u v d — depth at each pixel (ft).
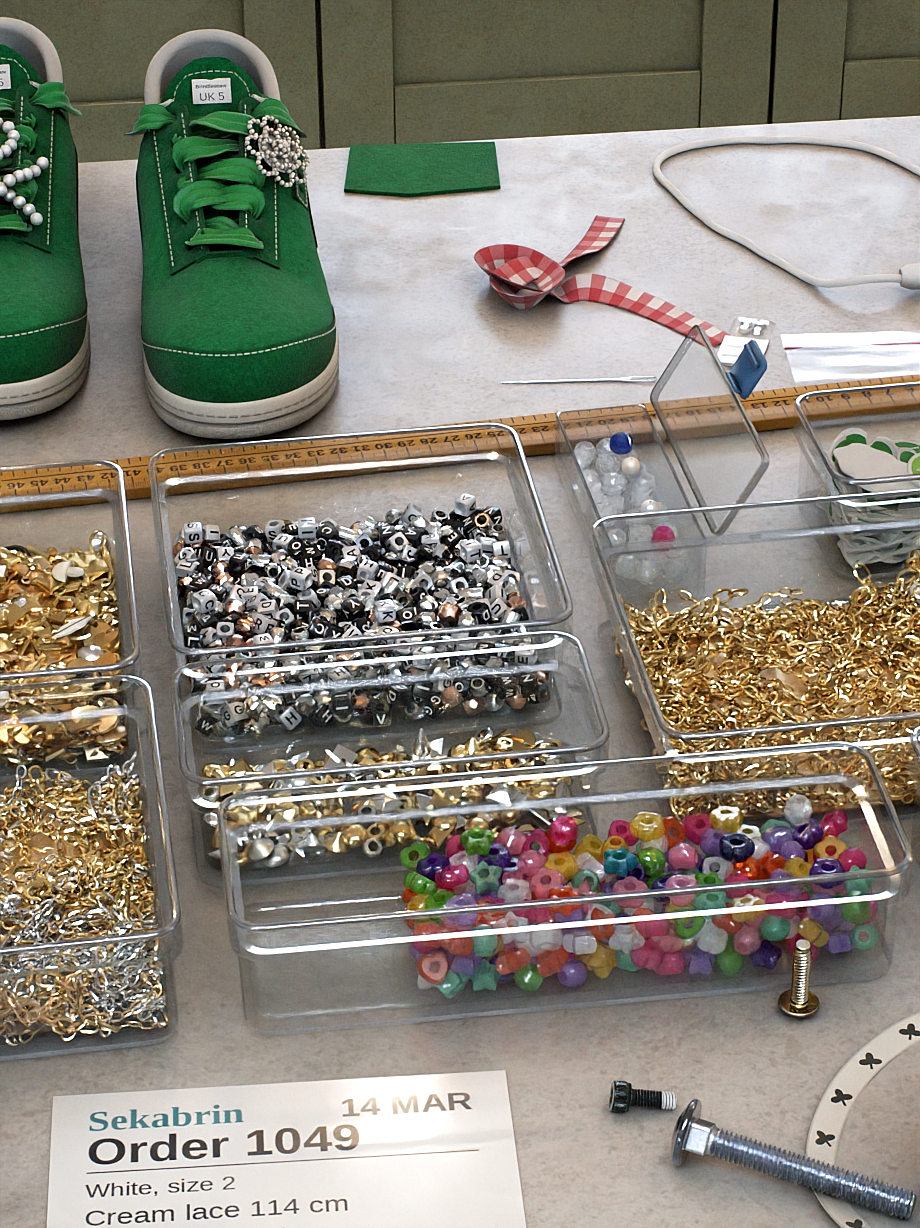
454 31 9.796
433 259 4.926
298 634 3.905
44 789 3.656
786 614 3.971
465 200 5.107
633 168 5.207
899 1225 3.105
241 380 4.353
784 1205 3.130
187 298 4.468
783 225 5.020
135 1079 3.297
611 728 3.835
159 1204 3.135
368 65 9.801
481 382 4.584
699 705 3.823
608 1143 3.208
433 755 3.723
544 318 4.753
